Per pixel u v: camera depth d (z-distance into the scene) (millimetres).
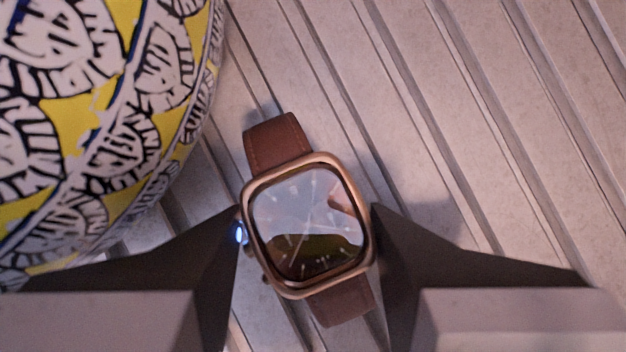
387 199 208
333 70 199
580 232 196
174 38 98
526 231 196
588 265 195
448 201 196
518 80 198
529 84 198
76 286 83
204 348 87
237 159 196
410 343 88
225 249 109
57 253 100
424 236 108
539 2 200
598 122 198
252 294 194
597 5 200
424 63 198
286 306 196
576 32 199
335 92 209
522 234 196
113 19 83
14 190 81
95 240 109
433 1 209
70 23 77
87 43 80
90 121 85
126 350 66
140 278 85
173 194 207
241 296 194
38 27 74
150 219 195
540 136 197
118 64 86
